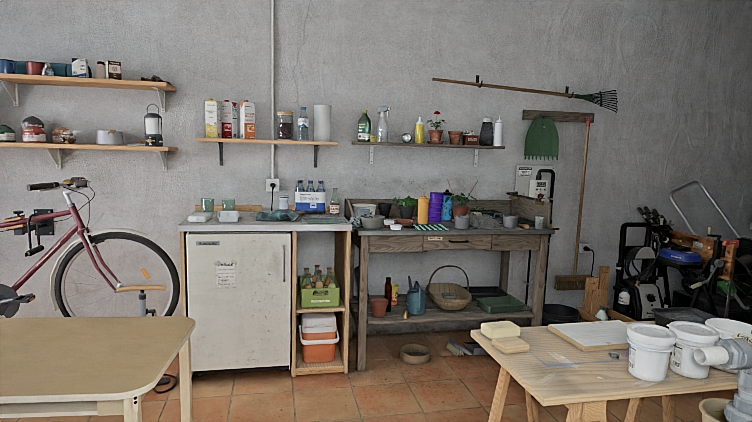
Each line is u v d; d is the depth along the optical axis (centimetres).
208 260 264.8
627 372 133.3
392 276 351.1
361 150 333.6
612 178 377.1
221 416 241.7
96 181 302.1
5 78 261.7
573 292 384.6
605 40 358.5
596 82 362.4
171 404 251.4
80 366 174.7
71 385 161.1
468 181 352.8
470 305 329.4
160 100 295.2
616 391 122.4
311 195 310.8
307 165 327.4
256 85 313.3
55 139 281.3
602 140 370.3
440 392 272.4
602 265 386.3
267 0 307.5
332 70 322.0
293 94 319.0
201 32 302.1
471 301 338.2
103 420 235.2
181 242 261.2
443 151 345.6
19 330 205.4
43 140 272.9
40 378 165.1
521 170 357.7
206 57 304.8
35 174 295.0
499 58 344.2
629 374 132.1
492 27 339.7
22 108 288.1
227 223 267.3
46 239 301.0
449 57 336.9
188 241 261.2
